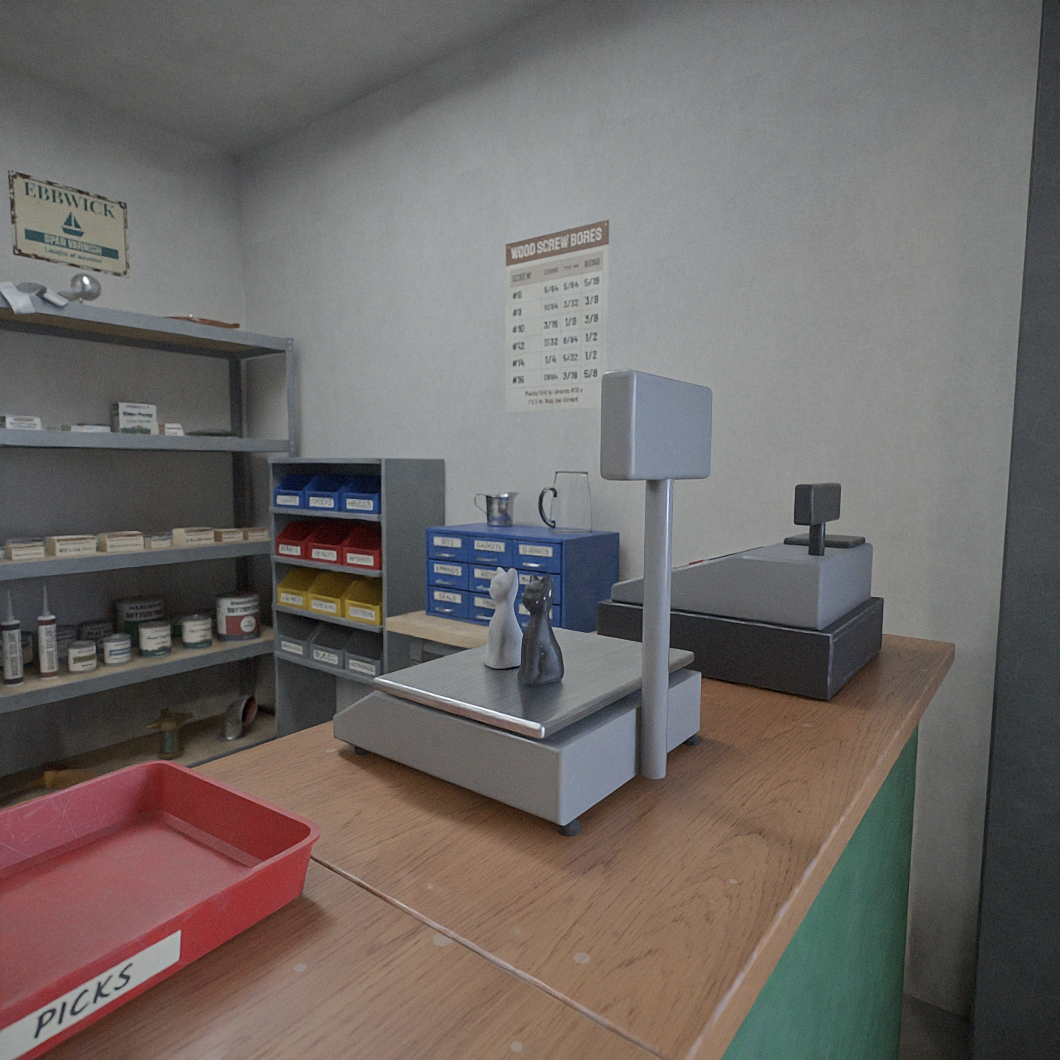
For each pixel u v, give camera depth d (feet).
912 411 5.325
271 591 10.807
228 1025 1.357
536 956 1.554
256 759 2.582
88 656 8.169
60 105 8.645
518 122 7.354
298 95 8.731
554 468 7.390
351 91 8.629
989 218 4.947
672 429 2.225
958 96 5.007
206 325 8.750
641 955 1.560
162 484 9.906
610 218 6.775
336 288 9.347
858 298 5.496
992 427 5.024
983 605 5.135
